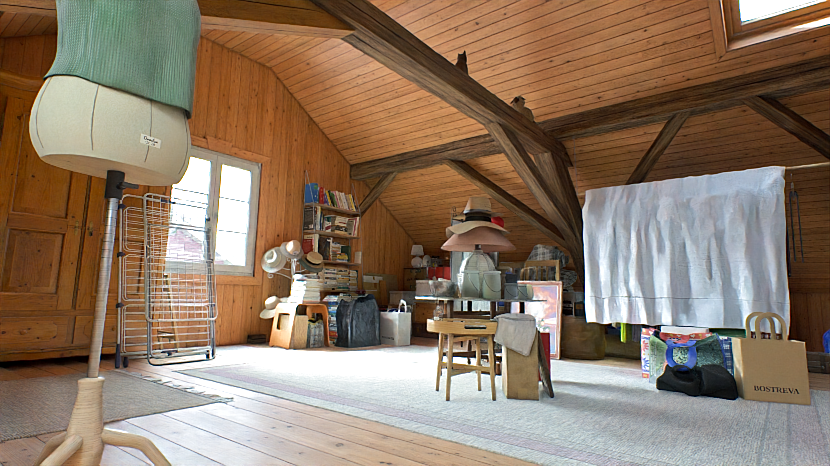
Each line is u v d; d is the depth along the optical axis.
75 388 2.554
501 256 6.854
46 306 3.228
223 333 4.805
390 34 2.686
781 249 3.295
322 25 2.344
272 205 5.369
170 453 1.573
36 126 1.035
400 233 7.153
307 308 5.100
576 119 4.455
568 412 2.241
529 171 4.245
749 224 3.386
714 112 3.987
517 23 3.976
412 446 1.692
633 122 4.182
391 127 5.529
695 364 2.983
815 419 2.268
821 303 5.179
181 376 2.995
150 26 1.143
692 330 3.219
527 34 4.021
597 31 3.796
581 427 1.983
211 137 4.810
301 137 5.766
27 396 2.352
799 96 3.650
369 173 6.143
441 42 4.382
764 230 3.351
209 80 4.869
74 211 3.387
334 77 5.222
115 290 3.562
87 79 1.054
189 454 1.565
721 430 2.009
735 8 3.455
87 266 3.427
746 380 2.686
